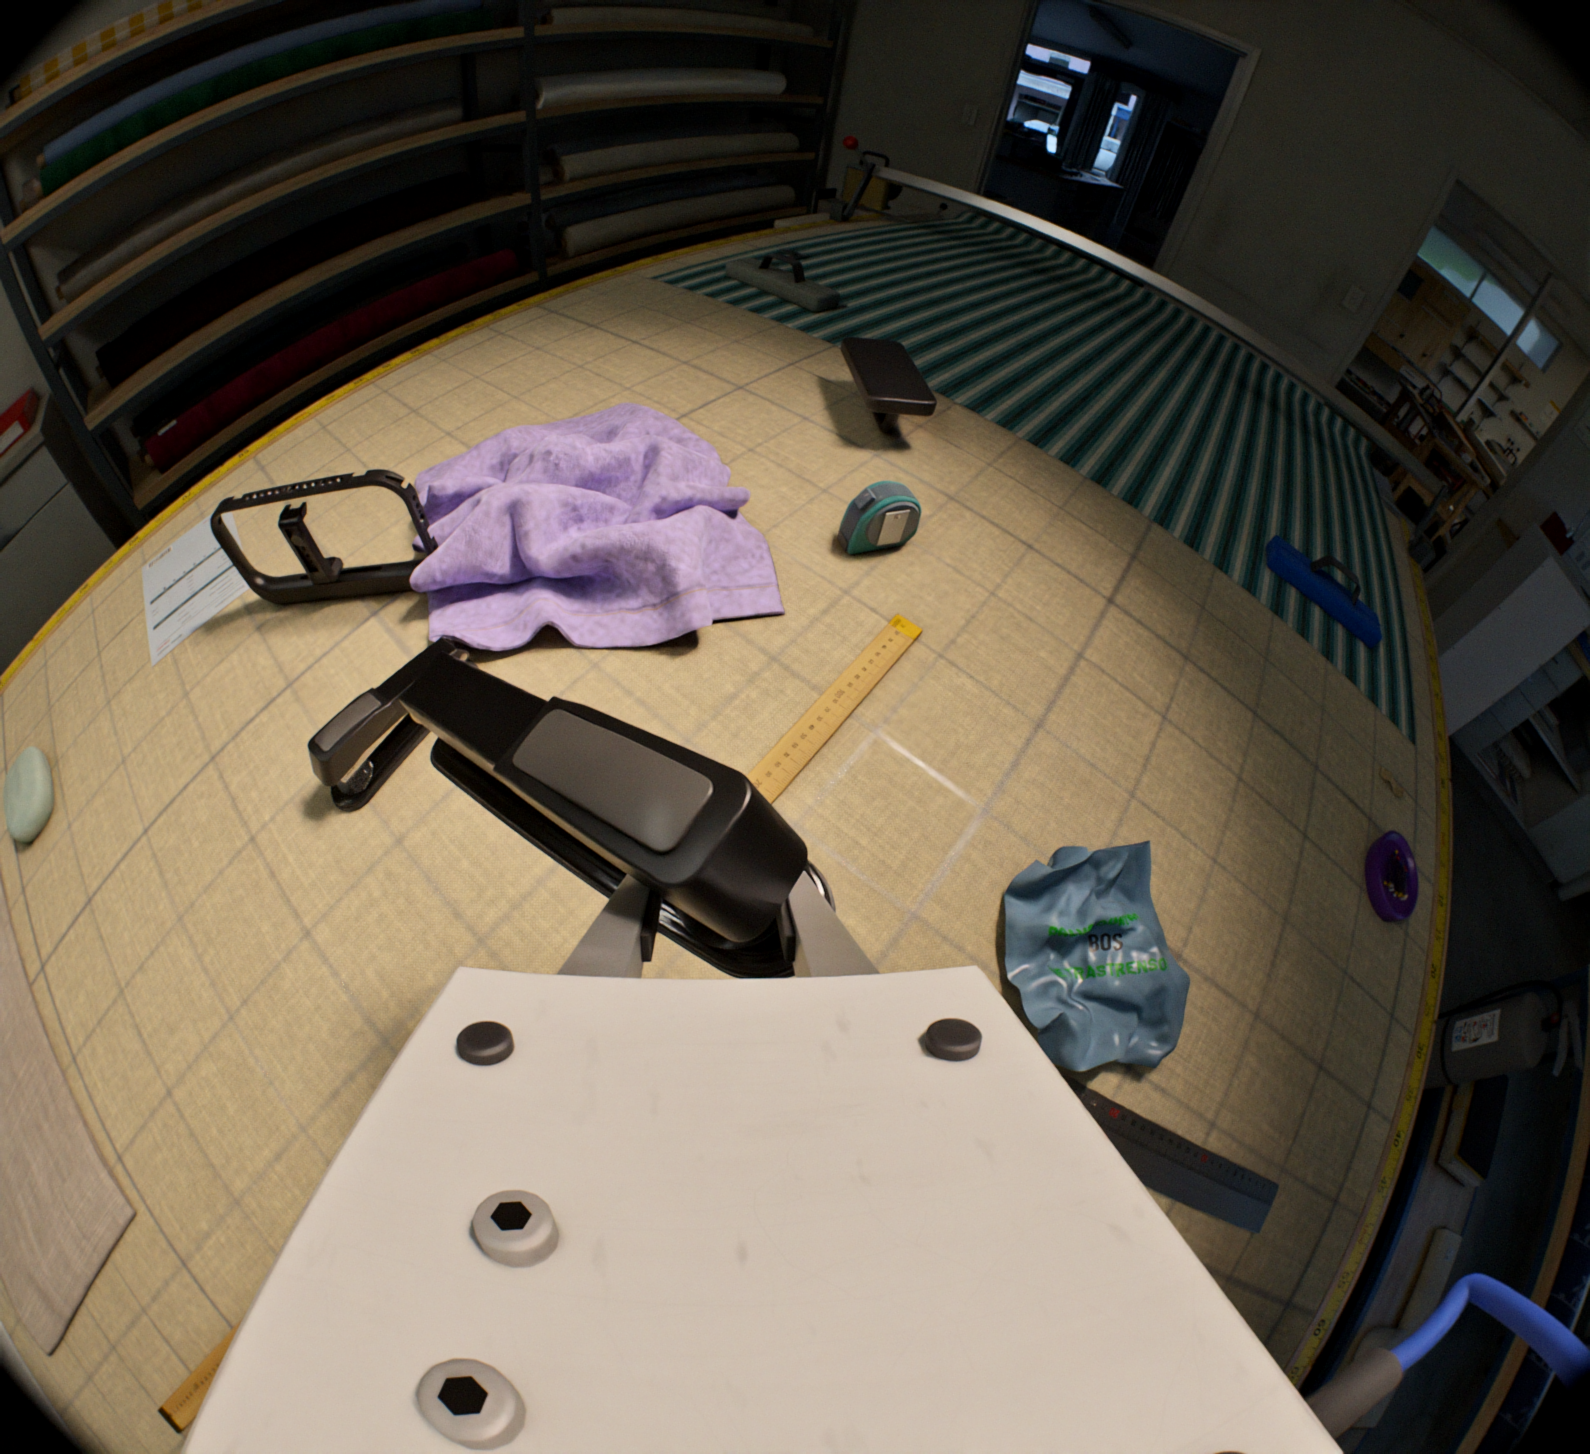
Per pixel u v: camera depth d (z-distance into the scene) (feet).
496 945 1.149
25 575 2.534
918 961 1.248
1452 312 9.627
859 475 2.037
